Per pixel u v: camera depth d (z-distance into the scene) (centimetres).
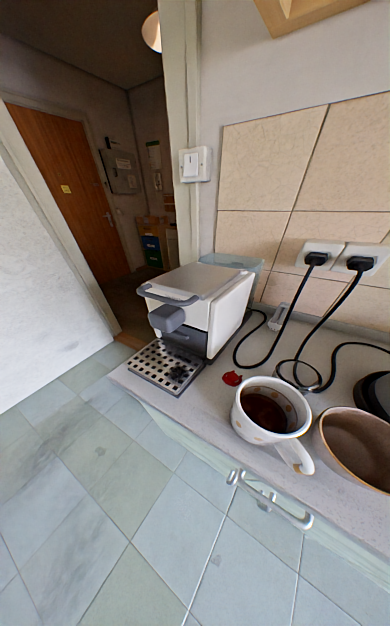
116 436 92.9
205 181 36.5
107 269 260.6
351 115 23.6
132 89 185.5
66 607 54.1
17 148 71.8
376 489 16.0
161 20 26.0
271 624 51.2
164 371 31.2
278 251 39.4
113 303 212.3
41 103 146.7
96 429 95.9
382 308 36.5
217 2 23.4
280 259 40.3
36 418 101.5
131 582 57.4
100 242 235.6
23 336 96.7
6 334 90.1
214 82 28.1
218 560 60.5
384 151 24.1
